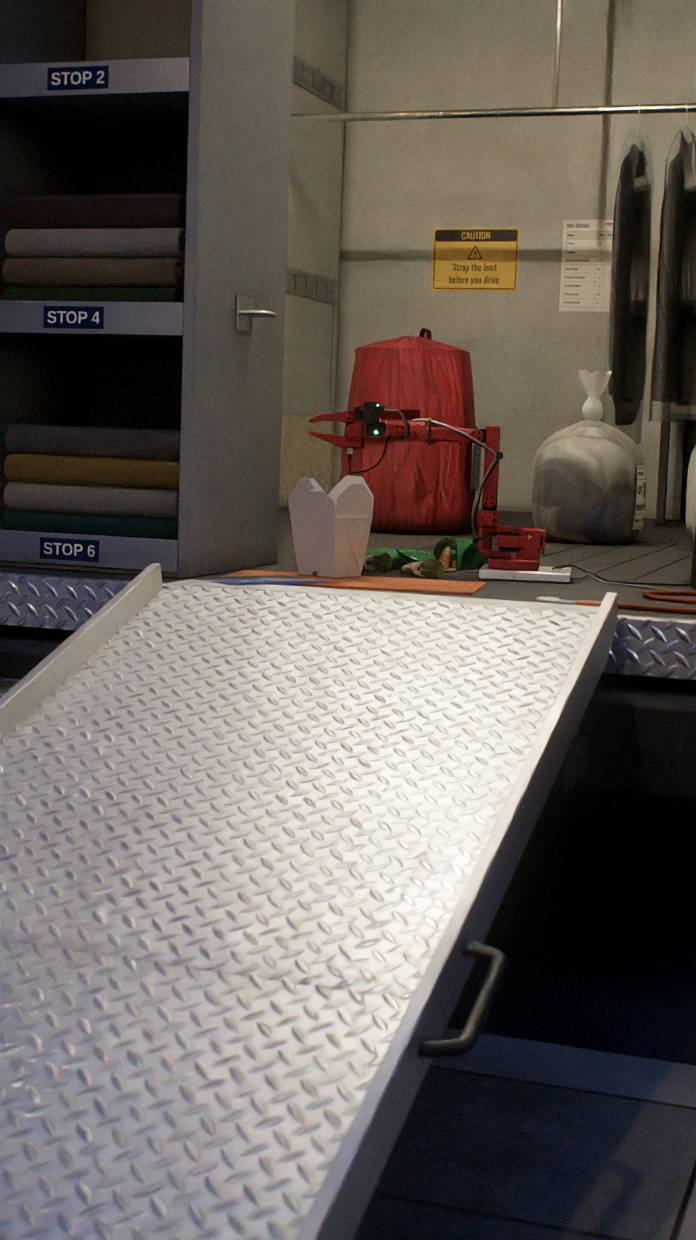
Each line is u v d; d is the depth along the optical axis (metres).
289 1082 1.505
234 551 2.928
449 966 1.603
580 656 2.175
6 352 2.955
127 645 2.402
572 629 2.349
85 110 2.921
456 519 4.232
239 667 2.309
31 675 2.236
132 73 2.698
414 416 4.134
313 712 2.169
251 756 2.071
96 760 2.089
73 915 1.775
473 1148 1.980
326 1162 1.408
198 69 2.662
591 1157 1.967
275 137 2.974
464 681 2.222
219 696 2.231
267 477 3.051
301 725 2.138
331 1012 1.593
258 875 1.822
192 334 2.707
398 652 2.319
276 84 2.961
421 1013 1.519
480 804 1.928
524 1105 2.113
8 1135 1.465
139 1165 1.420
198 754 2.086
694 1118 2.092
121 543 2.781
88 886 1.825
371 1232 1.762
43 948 1.723
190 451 2.727
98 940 1.729
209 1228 1.347
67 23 3.077
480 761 2.020
